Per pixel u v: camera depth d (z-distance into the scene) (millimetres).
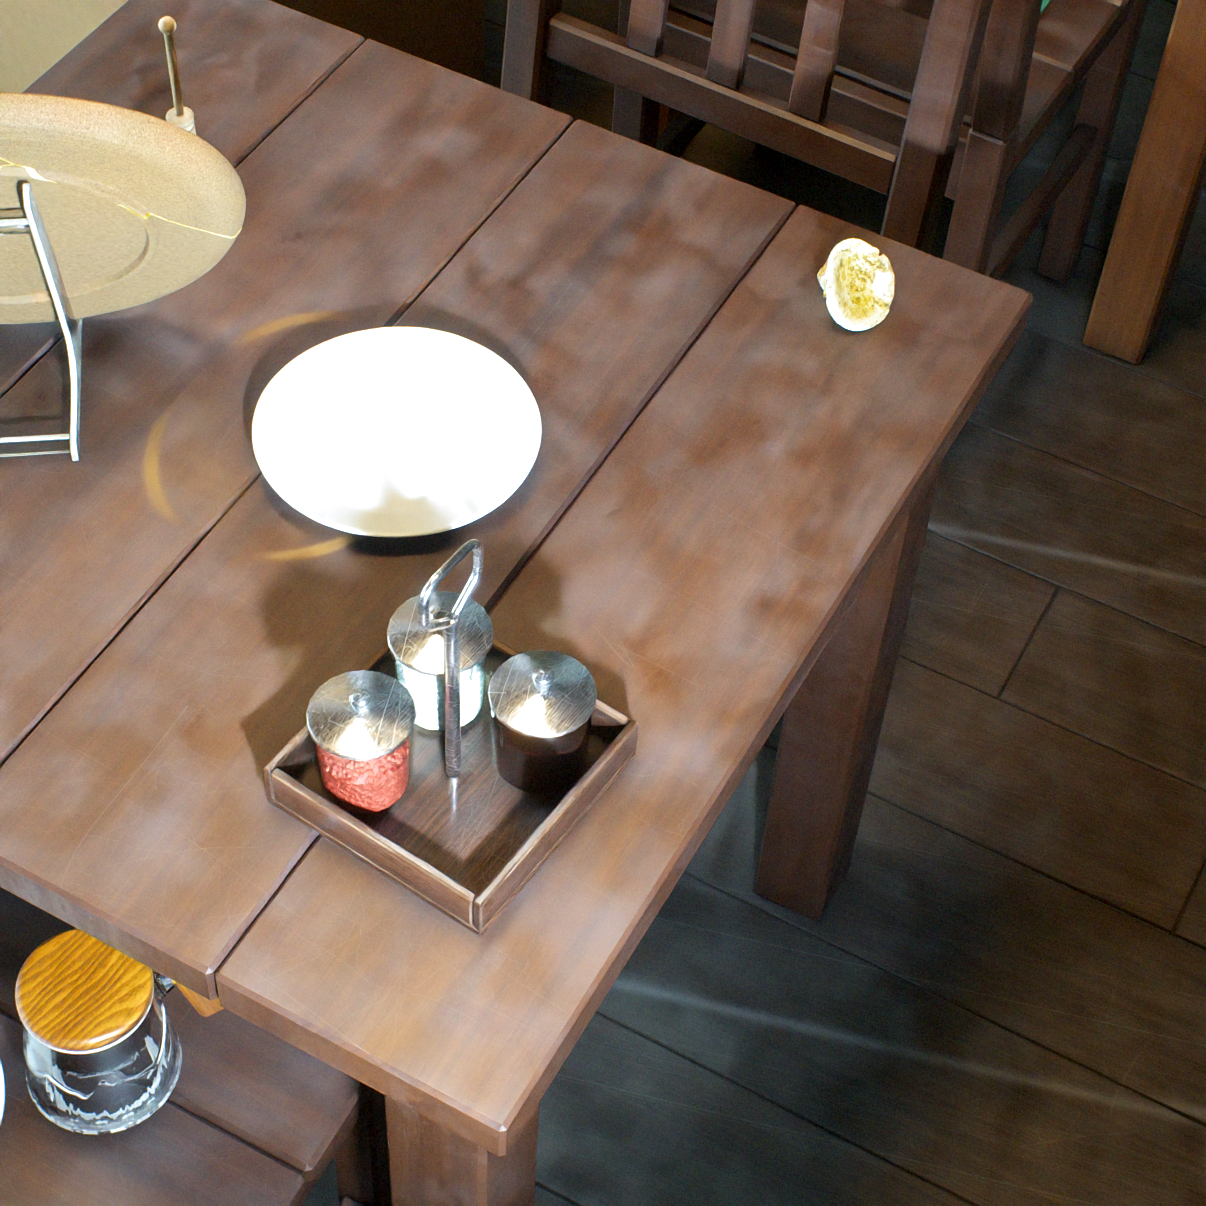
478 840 1321
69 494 1488
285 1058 1557
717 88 1980
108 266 1486
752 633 1432
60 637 1413
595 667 1411
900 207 1940
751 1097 2045
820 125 1950
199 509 1483
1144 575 2448
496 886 1269
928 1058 2075
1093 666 2368
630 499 1500
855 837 2146
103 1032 1430
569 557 1467
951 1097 2051
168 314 1596
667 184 1700
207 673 1399
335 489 1488
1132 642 2390
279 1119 1528
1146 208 2491
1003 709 2329
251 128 1726
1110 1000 2119
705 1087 2050
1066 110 2943
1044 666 2366
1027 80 2134
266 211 1667
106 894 1297
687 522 1489
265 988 1262
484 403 1540
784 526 1489
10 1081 1540
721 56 1963
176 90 1673
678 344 1593
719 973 2124
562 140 1728
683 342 1595
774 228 1674
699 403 1558
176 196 1397
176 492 1492
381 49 1791
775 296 1627
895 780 2269
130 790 1343
